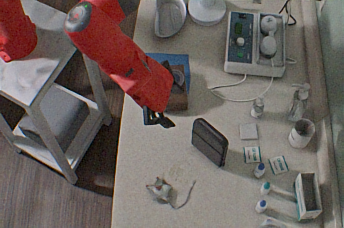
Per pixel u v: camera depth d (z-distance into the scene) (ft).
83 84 7.494
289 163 4.279
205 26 4.950
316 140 4.426
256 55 4.587
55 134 6.077
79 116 6.376
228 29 4.754
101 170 6.769
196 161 4.106
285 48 4.999
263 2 5.302
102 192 6.588
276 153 4.308
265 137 4.376
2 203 6.072
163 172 3.984
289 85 4.750
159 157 4.052
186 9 5.028
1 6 3.953
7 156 6.493
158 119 3.244
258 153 4.264
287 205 4.051
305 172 3.958
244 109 4.495
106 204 6.502
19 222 5.996
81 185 6.565
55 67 4.710
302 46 5.060
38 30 4.912
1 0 3.932
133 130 4.138
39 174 6.484
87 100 6.871
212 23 4.956
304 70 4.890
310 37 4.875
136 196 3.812
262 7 5.256
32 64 4.662
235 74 4.693
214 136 3.718
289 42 5.055
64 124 6.191
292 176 4.213
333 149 4.077
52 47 4.832
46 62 4.715
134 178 3.895
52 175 6.531
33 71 4.620
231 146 4.256
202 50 4.773
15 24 4.298
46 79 4.606
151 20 4.854
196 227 3.779
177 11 4.972
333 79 4.240
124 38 2.847
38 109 4.637
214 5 4.919
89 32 2.590
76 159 6.324
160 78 3.221
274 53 4.607
